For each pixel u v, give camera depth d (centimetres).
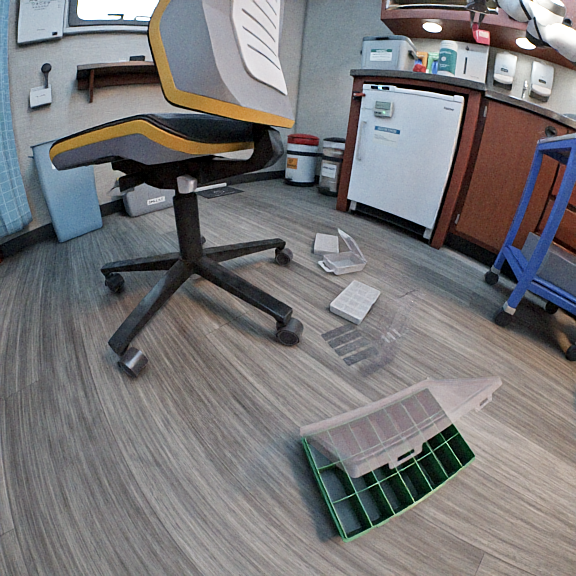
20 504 15.0
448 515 25.4
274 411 43.4
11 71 37.4
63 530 15.8
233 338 57.9
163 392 43.3
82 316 56.4
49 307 56.7
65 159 31.0
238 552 22.0
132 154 29.5
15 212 65.6
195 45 20.4
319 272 86.3
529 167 70.6
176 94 24.2
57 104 69.5
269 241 81.7
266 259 90.9
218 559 20.5
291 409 44.1
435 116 84.8
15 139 60.2
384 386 49.4
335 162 167.0
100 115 93.2
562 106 61.4
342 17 121.6
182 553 20.1
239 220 123.2
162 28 18.4
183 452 34.2
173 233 106.1
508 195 84.1
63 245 92.9
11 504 13.9
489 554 17.2
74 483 23.3
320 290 77.3
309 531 25.6
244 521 26.2
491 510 24.0
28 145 68.3
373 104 102.0
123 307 62.1
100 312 59.0
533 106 55.1
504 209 88.3
